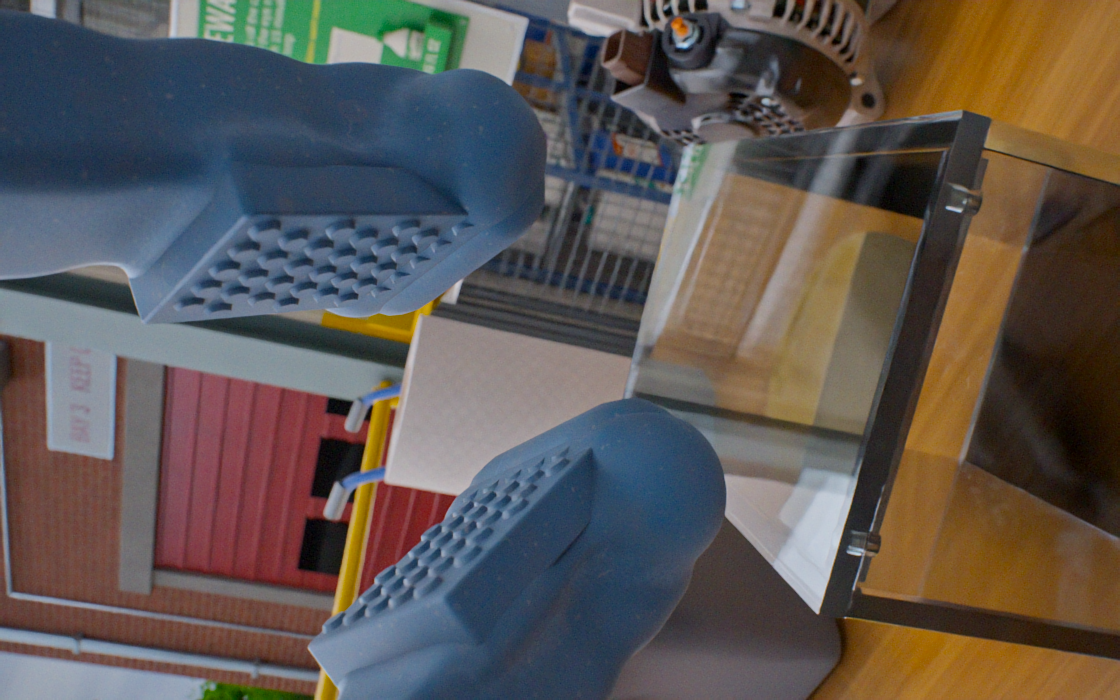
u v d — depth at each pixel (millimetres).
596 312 3163
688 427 105
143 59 86
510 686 86
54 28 80
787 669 469
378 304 121
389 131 103
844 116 558
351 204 93
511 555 90
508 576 88
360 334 2941
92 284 2802
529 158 104
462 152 101
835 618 485
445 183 102
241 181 86
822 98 503
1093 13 391
